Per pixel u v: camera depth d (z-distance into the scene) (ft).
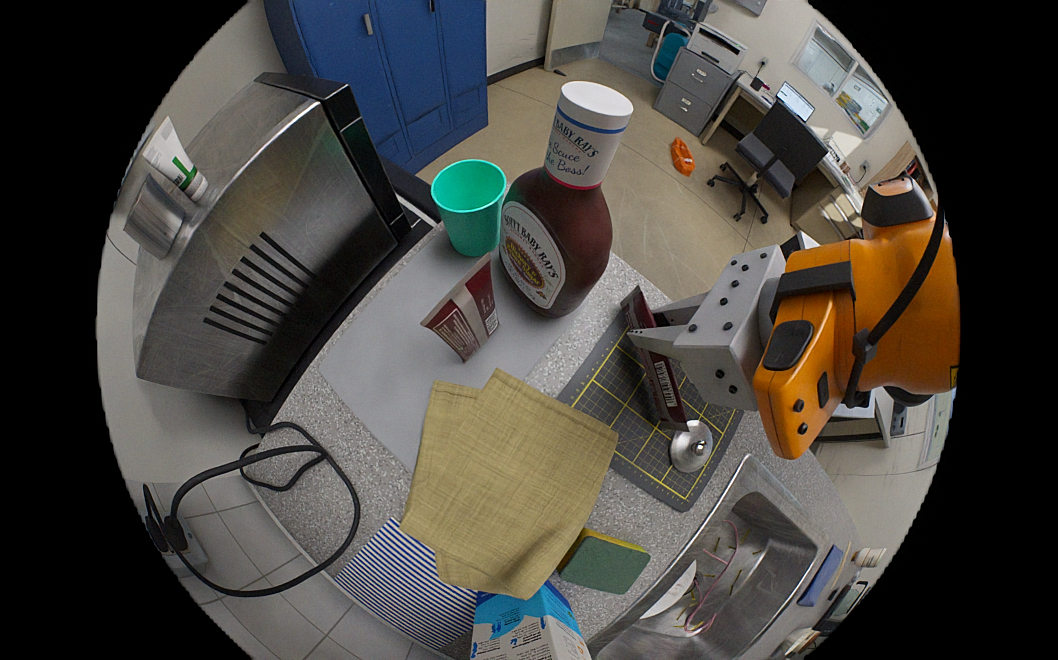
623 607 0.791
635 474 0.960
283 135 0.456
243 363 0.778
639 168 5.258
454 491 0.891
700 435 0.985
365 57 2.098
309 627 0.366
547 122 5.462
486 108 4.819
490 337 1.056
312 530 0.787
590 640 0.721
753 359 0.459
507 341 1.057
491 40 4.474
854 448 2.562
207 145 0.457
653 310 0.981
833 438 3.128
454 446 0.921
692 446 0.965
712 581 1.251
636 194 5.030
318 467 0.877
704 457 0.963
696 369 0.568
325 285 1.034
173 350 0.400
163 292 0.307
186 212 0.363
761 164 3.826
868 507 1.367
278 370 1.013
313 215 0.760
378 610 0.704
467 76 3.721
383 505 0.870
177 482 0.330
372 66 2.308
